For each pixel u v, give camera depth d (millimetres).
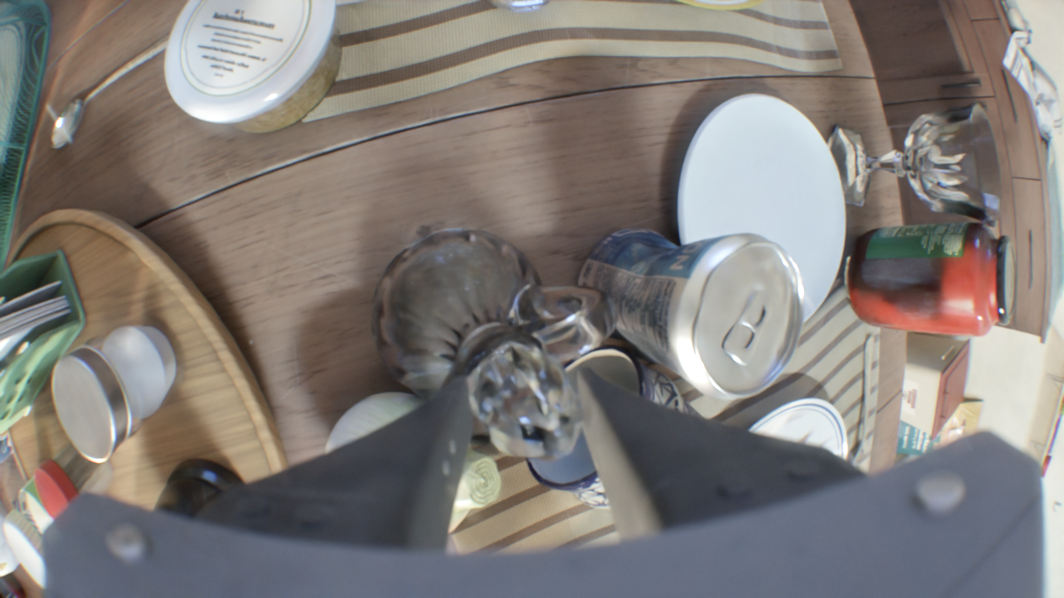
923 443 1462
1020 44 486
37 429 142
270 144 217
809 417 338
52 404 151
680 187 273
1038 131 520
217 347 189
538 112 258
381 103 230
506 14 242
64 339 145
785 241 315
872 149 353
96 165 177
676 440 67
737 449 59
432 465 73
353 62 222
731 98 296
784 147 306
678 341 178
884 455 424
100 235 163
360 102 226
